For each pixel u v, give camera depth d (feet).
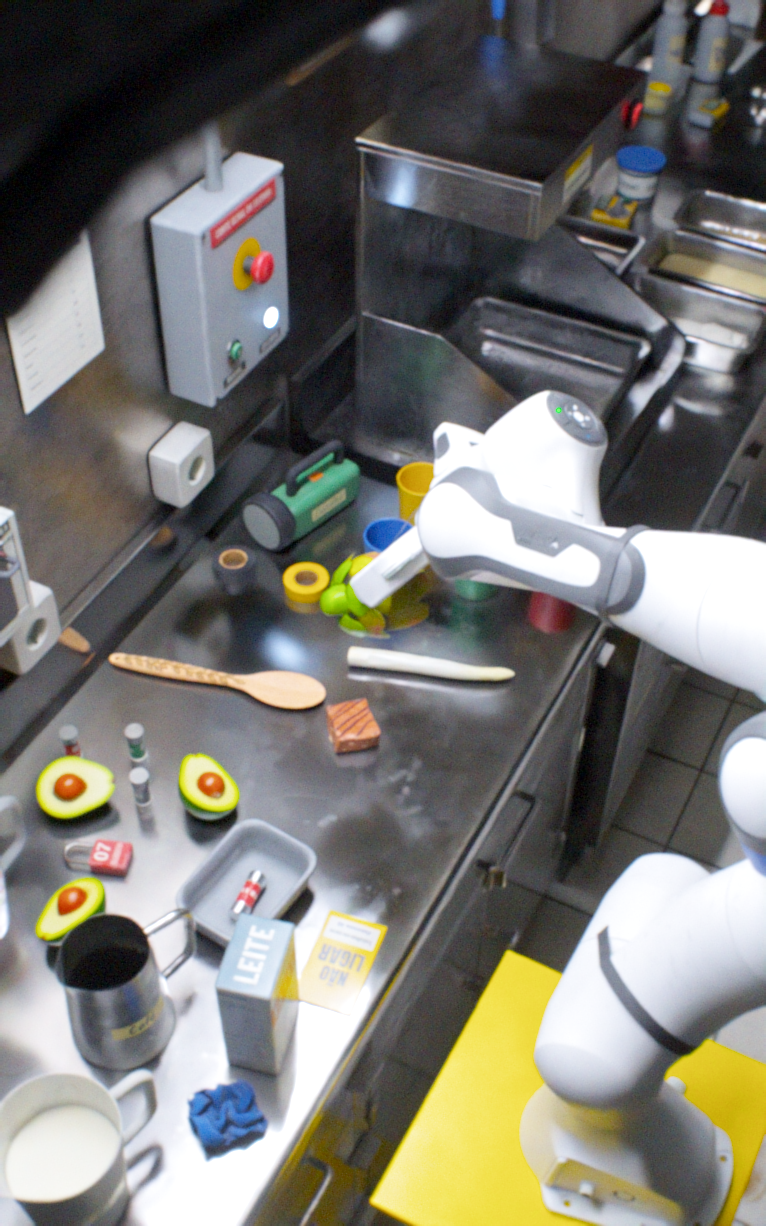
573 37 9.032
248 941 4.426
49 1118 4.241
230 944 4.418
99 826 5.393
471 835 5.398
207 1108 4.567
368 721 5.680
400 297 6.928
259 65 0.670
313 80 6.117
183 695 5.885
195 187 5.494
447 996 6.461
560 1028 3.680
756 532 11.142
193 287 5.441
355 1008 4.856
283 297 6.075
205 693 5.895
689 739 9.590
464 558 3.855
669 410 7.380
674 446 7.159
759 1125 4.740
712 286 7.885
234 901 5.078
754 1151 4.673
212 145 5.320
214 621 6.201
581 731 7.192
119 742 5.696
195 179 5.541
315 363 7.061
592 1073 3.599
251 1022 4.418
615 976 3.627
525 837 6.866
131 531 6.062
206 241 5.326
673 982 3.513
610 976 3.637
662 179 9.230
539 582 3.655
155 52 0.593
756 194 9.116
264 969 4.355
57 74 0.490
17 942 5.014
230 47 0.622
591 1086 3.609
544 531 3.651
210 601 6.291
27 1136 4.197
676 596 3.423
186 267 5.388
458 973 6.510
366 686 5.941
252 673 5.982
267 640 6.124
